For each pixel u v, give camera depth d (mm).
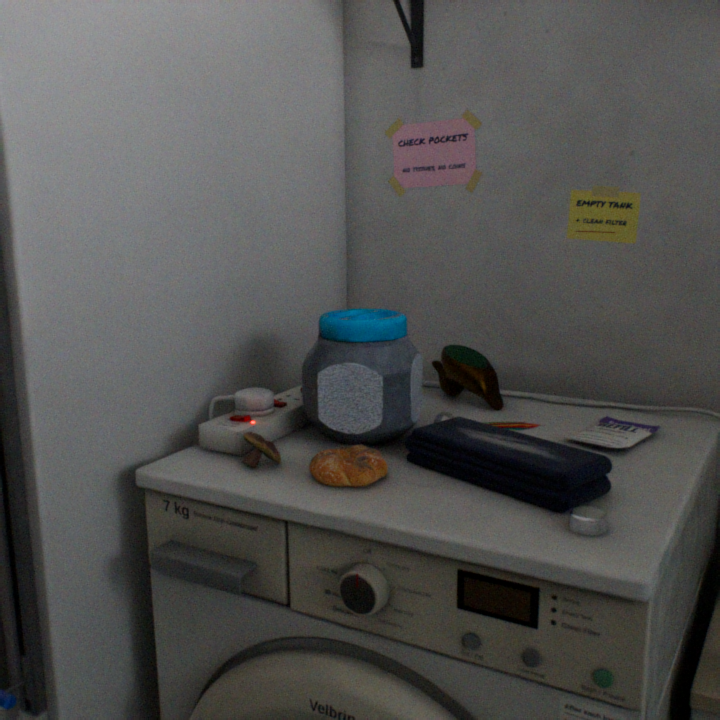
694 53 1146
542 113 1265
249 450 1031
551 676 765
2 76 844
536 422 1151
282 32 1253
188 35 1076
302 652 896
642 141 1201
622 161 1220
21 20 857
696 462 980
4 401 906
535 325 1333
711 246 1180
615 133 1217
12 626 976
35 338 909
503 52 1278
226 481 934
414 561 817
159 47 1032
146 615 1107
